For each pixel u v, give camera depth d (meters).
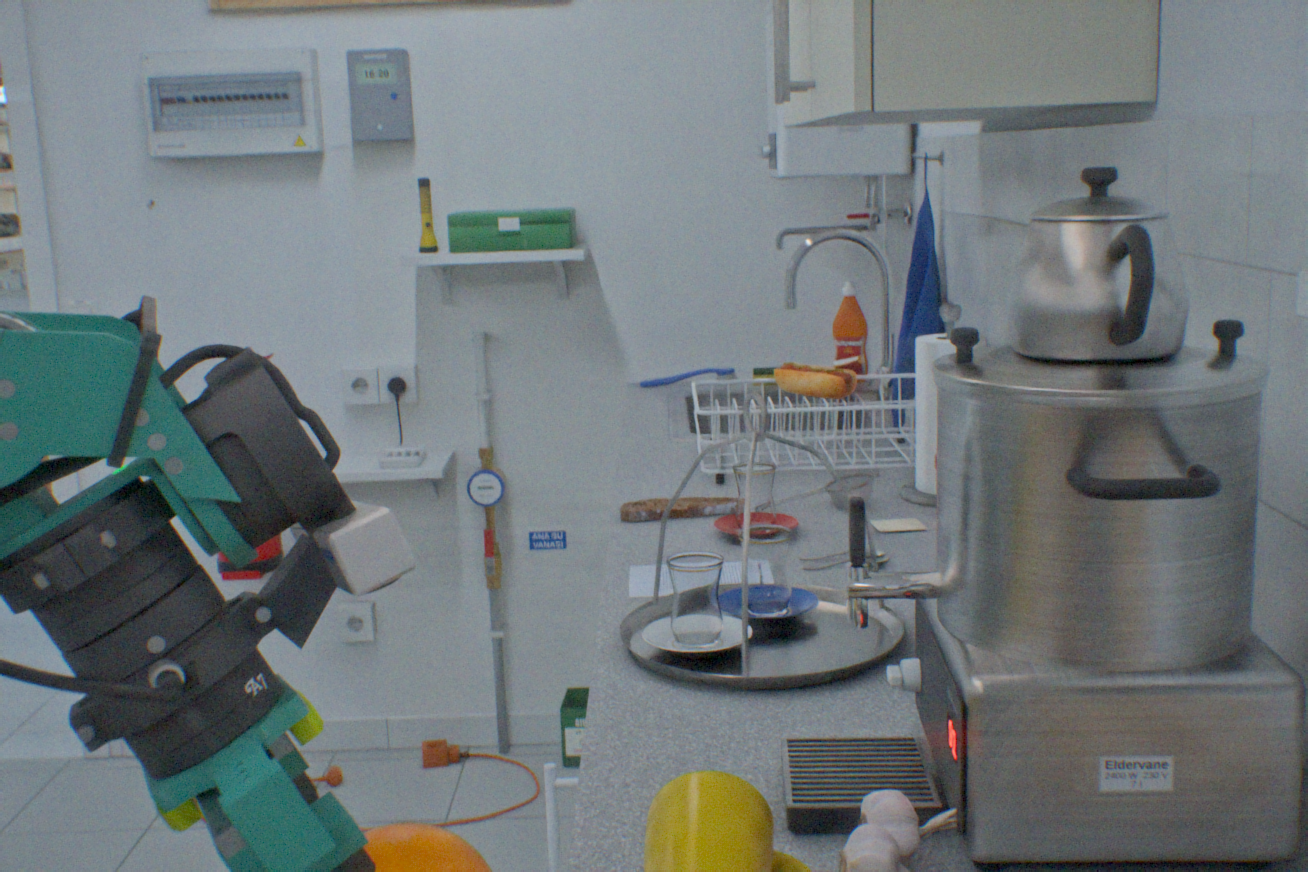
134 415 0.465
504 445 3.315
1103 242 0.972
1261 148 1.178
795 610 1.551
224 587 3.386
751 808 0.938
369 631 3.353
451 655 3.415
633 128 3.175
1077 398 0.934
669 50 3.142
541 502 3.341
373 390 3.243
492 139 3.181
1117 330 0.950
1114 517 0.944
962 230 2.346
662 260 3.231
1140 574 0.950
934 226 2.582
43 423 0.458
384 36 3.140
